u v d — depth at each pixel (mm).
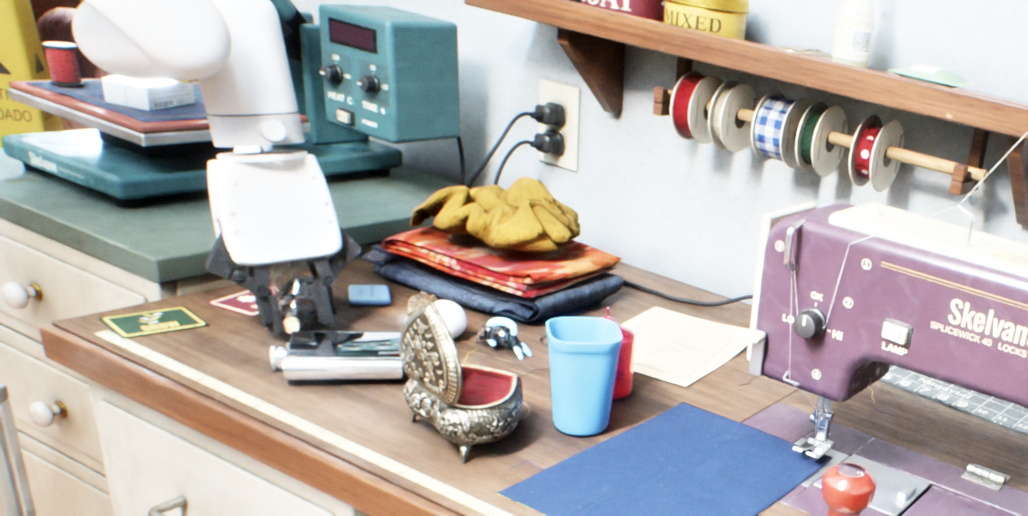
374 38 1236
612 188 1412
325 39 1273
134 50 820
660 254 1413
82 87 1244
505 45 1412
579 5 1169
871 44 1105
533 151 1452
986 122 1005
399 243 1187
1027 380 797
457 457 872
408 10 1467
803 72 1074
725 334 1224
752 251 1345
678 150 1344
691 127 1198
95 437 1228
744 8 1156
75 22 853
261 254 967
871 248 820
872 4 1088
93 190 1209
